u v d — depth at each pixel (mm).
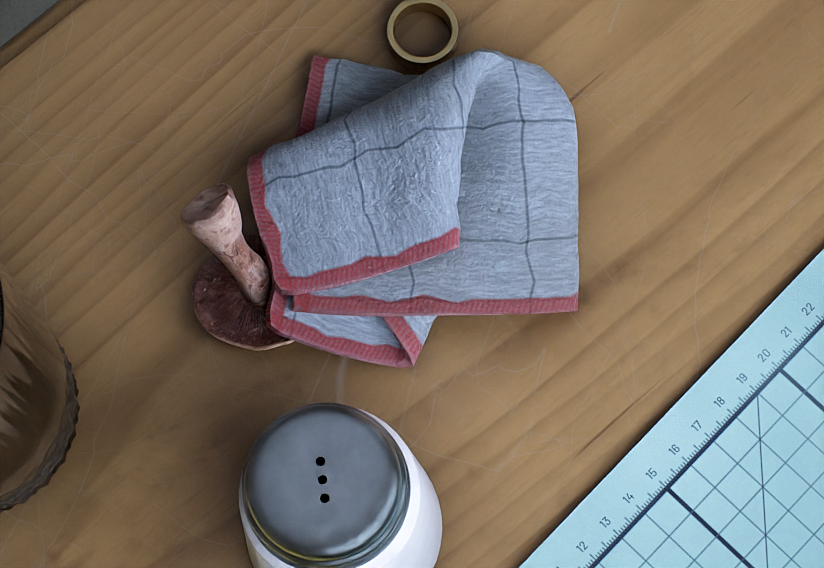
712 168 538
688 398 519
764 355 522
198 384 523
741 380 520
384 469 407
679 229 534
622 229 534
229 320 518
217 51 549
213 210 479
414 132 507
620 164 539
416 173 506
